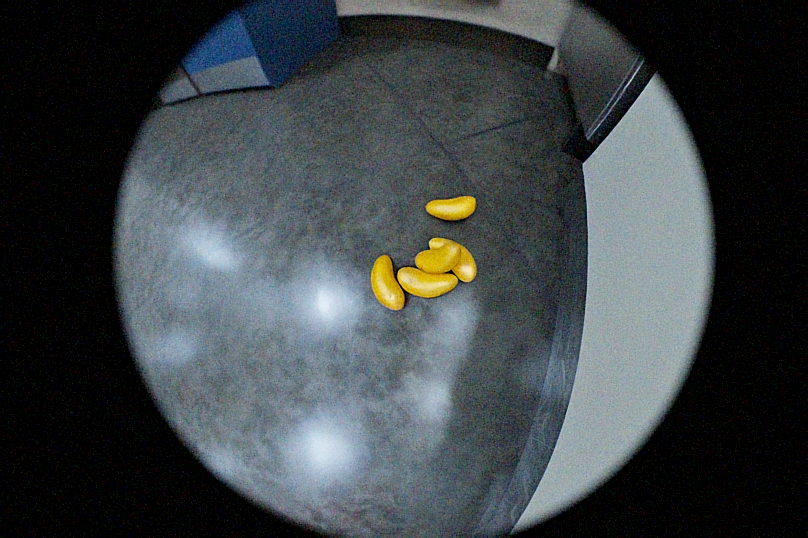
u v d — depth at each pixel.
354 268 0.441
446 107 0.617
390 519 0.260
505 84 0.682
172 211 0.501
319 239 0.463
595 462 0.152
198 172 0.551
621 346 0.210
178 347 0.364
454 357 0.382
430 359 0.381
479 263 0.445
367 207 0.490
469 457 0.314
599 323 0.268
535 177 0.525
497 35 0.705
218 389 0.342
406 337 0.395
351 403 0.352
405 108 0.614
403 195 0.501
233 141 0.591
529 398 0.351
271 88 0.698
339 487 0.287
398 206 0.491
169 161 0.590
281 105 0.645
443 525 0.252
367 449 0.321
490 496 0.278
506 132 0.582
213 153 0.577
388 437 0.330
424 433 0.333
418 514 0.266
